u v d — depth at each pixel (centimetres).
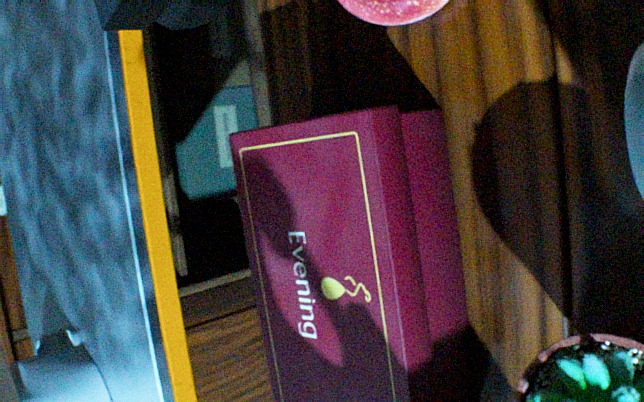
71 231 76.0
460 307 38.4
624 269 31.4
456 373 38.1
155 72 155.5
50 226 80.8
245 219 42.3
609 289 32.2
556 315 34.7
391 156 34.3
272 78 47.8
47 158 77.9
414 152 36.1
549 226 34.2
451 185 38.1
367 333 36.2
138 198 65.3
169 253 67.8
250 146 40.7
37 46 75.2
